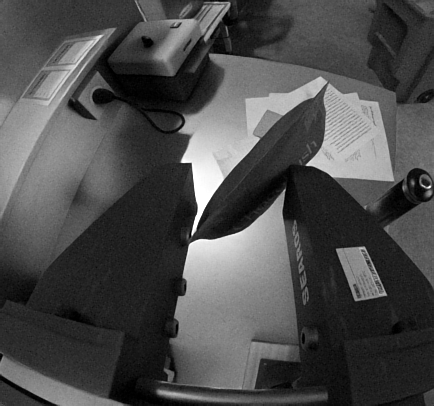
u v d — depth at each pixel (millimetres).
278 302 410
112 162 571
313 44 1684
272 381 292
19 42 289
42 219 476
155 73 498
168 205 77
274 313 405
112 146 588
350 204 75
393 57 1124
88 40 339
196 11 923
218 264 451
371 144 468
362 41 1629
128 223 71
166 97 583
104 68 517
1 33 248
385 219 310
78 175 557
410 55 985
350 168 459
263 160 80
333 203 76
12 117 320
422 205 1163
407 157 1268
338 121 497
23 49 304
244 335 401
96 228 69
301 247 72
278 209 464
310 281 60
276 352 366
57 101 296
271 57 1695
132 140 581
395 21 1034
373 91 510
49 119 289
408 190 232
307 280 63
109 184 552
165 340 62
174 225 74
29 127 293
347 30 1696
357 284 51
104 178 561
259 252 445
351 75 1527
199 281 447
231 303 424
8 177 270
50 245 514
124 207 77
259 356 369
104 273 56
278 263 433
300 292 69
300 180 86
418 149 1268
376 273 53
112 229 69
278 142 77
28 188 421
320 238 64
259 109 542
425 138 1279
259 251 446
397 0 836
